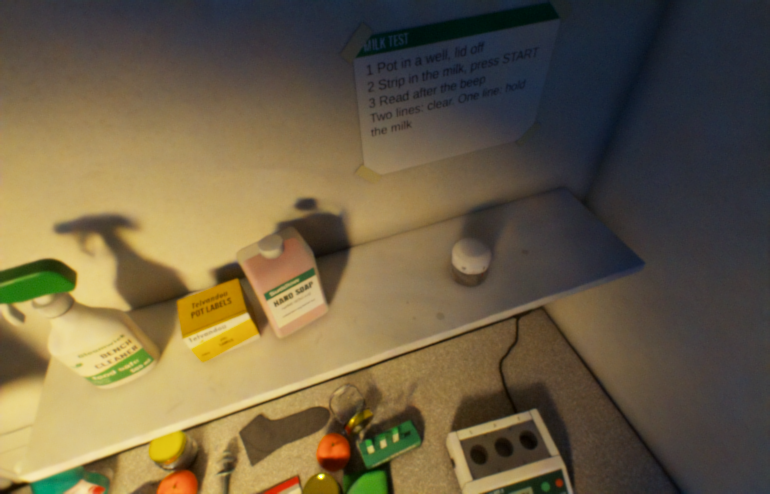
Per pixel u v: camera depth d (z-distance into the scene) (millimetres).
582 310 974
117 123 449
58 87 407
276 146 534
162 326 622
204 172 526
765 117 507
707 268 636
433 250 701
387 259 692
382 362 1083
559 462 798
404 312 615
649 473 841
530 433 847
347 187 623
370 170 612
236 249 636
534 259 674
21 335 612
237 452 913
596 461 861
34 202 479
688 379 729
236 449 918
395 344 578
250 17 421
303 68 475
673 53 595
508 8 508
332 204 637
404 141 595
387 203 675
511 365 1022
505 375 1005
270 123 509
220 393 541
